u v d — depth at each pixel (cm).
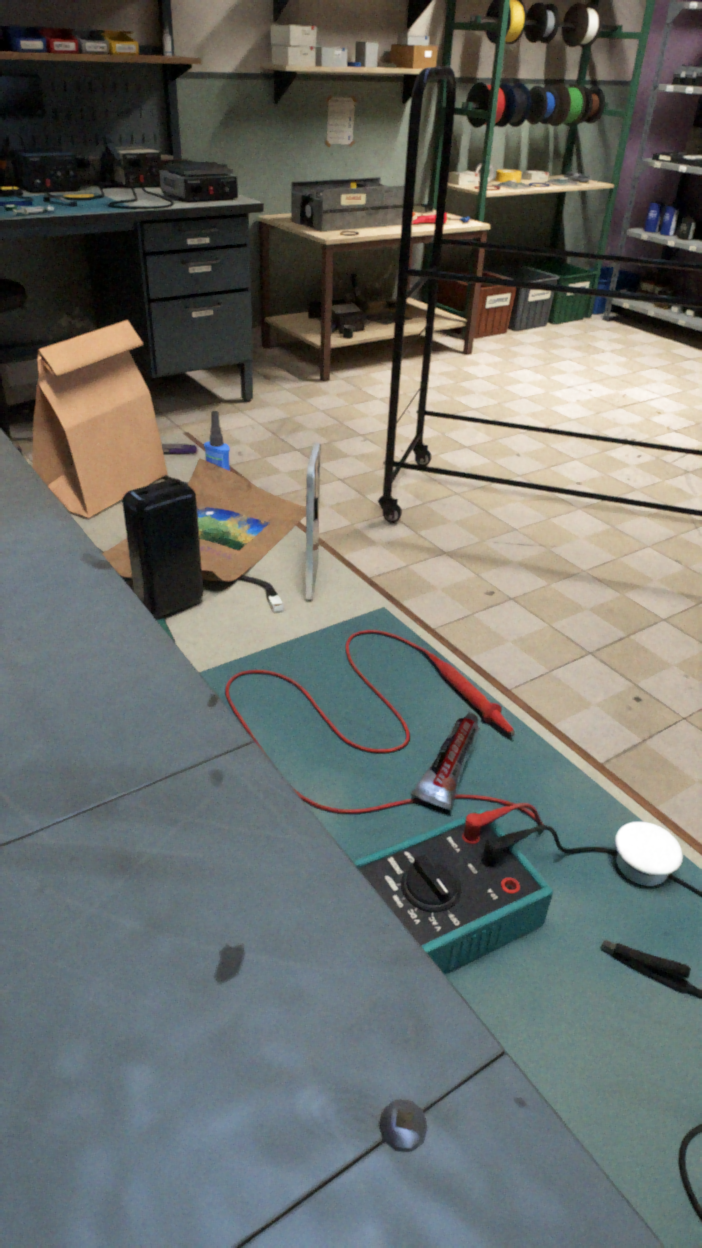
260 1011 13.0
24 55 289.0
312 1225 10.7
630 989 56.5
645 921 60.9
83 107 329.5
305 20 361.9
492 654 219.9
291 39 343.9
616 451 334.3
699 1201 46.2
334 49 355.8
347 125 396.0
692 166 426.7
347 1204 10.9
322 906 14.6
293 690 80.9
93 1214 10.7
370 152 409.7
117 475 110.2
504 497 296.5
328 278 362.4
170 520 84.0
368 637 88.5
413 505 288.7
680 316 459.5
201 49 344.7
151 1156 11.3
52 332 367.9
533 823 68.2
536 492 300.8
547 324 483.5
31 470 28.4
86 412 104.0
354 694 80.7
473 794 70.6
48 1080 12.0
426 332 287.2
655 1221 45.3
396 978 13.6
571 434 292.3
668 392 394.7
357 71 363.6
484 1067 12.5
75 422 102.6
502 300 448.8
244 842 15.7
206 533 105.0
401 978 13.6
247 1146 11.4
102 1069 12.2
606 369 419.6
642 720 200.5
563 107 429.0
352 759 73.5
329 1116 11.8
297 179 395.7
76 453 103.4
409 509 286.2
